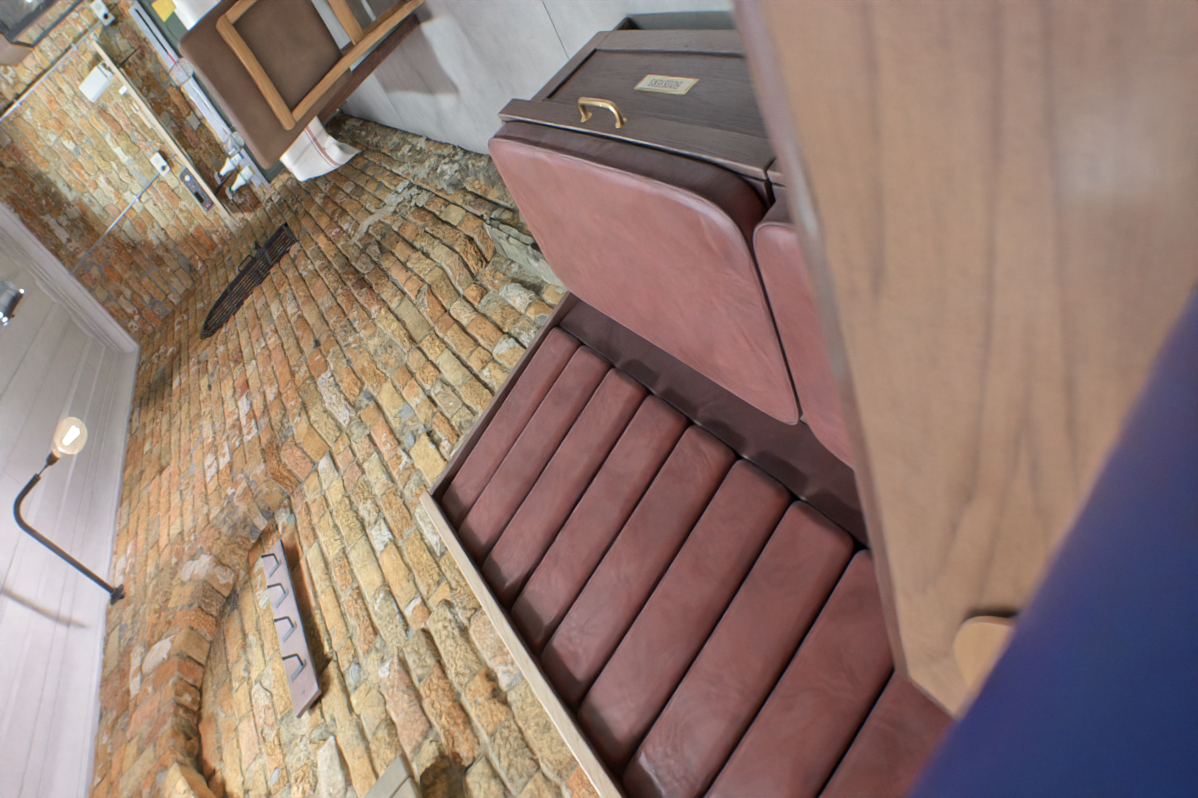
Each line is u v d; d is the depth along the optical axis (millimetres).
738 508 1059
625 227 1043
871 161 136
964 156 114
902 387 179
